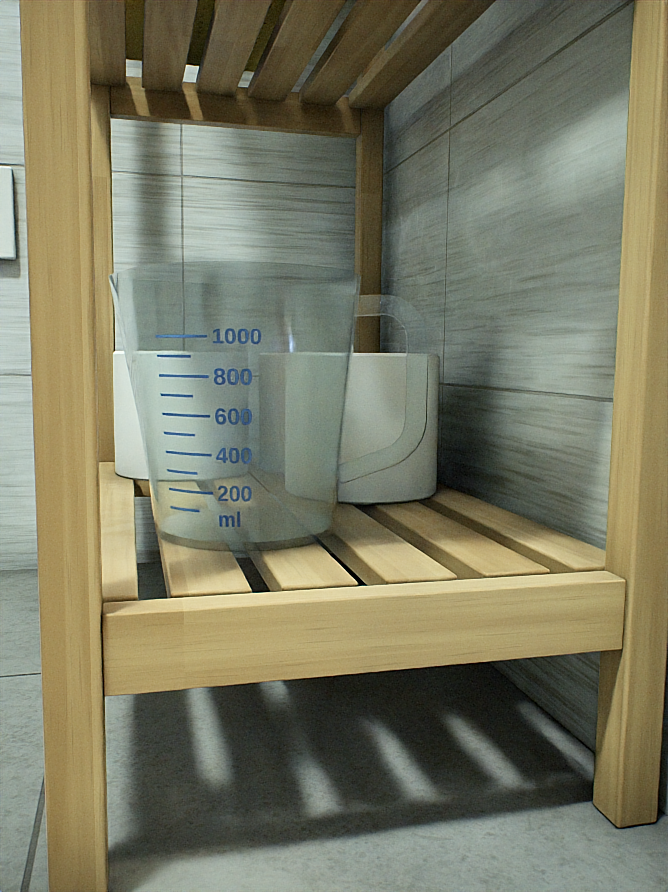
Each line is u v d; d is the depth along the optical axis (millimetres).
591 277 433
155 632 306
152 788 398
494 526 460
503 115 531
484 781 408
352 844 354
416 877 332
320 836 360
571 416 456
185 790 397
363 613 326
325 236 838
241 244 817
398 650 332
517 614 344
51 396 284
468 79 584
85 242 281
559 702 474
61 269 280
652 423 347
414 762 427
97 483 293
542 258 484
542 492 489
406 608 331
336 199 836
